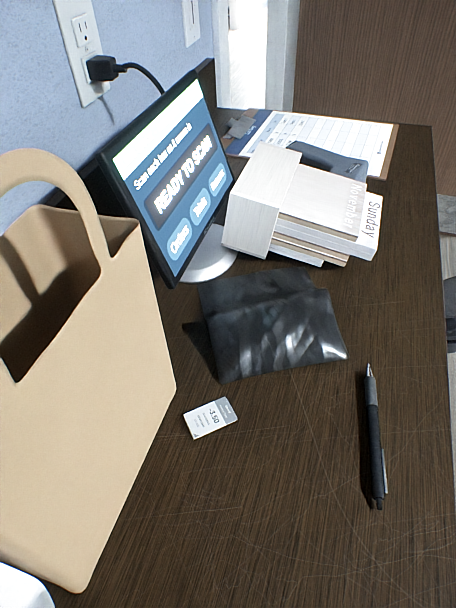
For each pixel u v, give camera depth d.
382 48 1.616
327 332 0.433
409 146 0.753
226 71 0.940
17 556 0.215
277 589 0.294
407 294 0.492
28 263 0.295
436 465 0.351
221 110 0.902
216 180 0.543
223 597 0.292
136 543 0.319
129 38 0.578
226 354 0.419
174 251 0.449
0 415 0.178
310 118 0.846
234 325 0.429
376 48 1.623
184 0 0.700
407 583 0.293
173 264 0.447
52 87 0.457
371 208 0.532
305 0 1.591
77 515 0.263
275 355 0.419
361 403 0.395
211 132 0.533
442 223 2.037
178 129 0.463
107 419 0.276
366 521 0.323
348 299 0.490
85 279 0.332
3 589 0.270
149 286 0.300
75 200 0.200
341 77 1.738
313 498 0.337
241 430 0.381
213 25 0.846
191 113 0.489
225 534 0.321
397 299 0.487
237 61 4.217
